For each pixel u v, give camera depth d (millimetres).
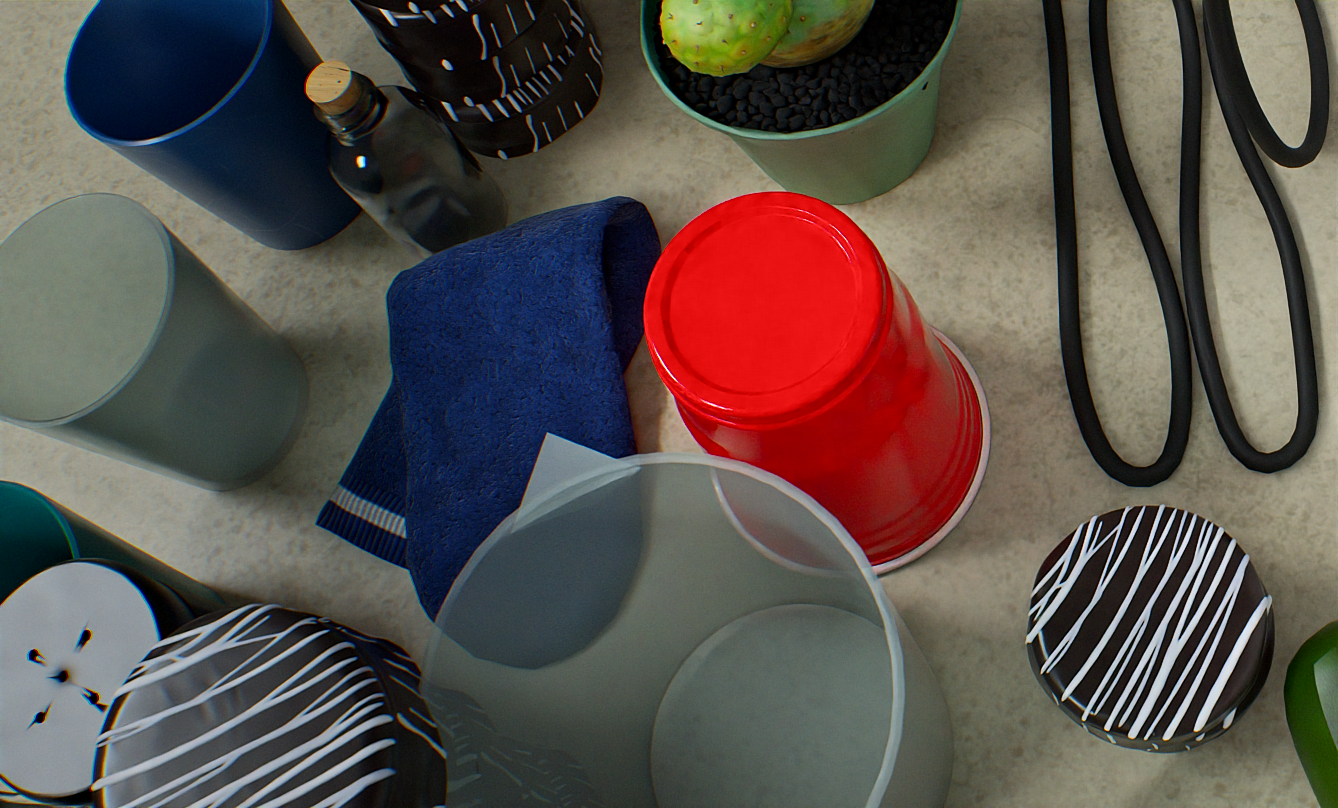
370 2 398
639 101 495
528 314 433
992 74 515
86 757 268
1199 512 460
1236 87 412
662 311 341
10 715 269
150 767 232
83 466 418
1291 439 467
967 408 446
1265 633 391
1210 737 421
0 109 464
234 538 417
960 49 518
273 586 413
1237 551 397
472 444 425
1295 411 477
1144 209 493
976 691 429
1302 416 470
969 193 495
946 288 480
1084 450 464
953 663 432
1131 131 512
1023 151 504
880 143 448
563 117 480
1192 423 471
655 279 344
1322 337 488
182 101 428
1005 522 451
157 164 381
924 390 389
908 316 378
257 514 421
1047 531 452
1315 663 394
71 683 274
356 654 252
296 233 447
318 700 245
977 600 441
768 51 369
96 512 412
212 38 427
